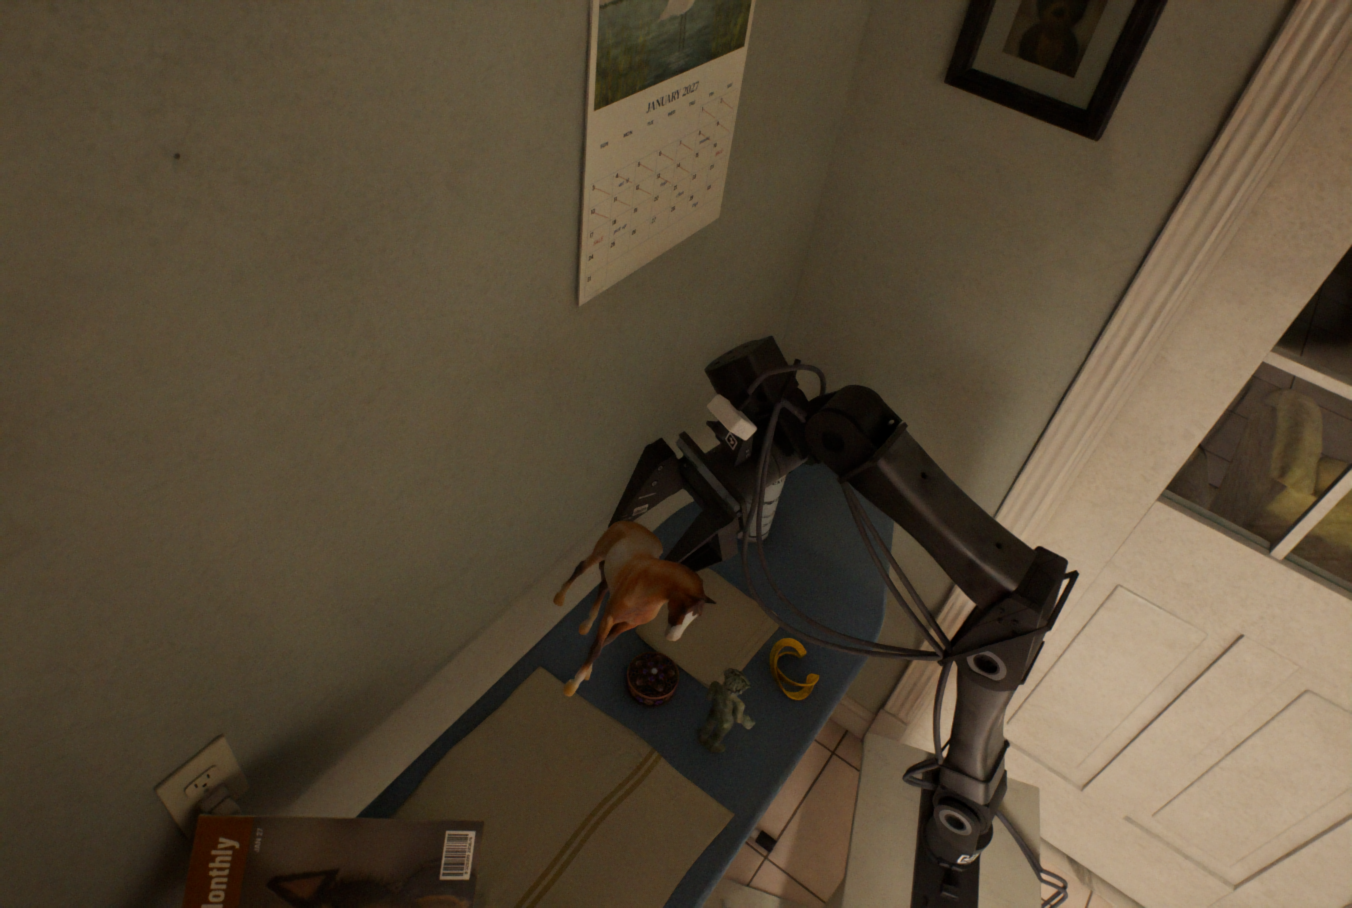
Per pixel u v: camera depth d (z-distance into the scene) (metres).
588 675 0.795
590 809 1.066
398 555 0.942
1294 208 1.093
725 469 0.835
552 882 1.003
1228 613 1.443
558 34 0.744
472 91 0.697
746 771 1.127
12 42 0.432
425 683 1.145
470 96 0.698
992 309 1.364
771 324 1.552
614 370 1.142
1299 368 1.194
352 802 1.143
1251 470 1.667
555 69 0.763
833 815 2.011
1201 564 1.425
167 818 0.841
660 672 1.171
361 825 0.885
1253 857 1.703
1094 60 1.091
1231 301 1.192
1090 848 1.947
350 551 0.868
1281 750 1.530
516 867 1.009
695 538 0.808
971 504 0.800
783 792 2.033
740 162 1.140
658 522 1.584
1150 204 1.154
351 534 0.856
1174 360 1.278
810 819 1.997
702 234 1.154
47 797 0.701
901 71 1.252
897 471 0.778
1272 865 1.676
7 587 0.579
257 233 0.600
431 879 0.899
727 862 1.047
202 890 0.833
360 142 0.633
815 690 1.224
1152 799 1.777
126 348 0.563
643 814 1.071
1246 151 1.049
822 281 1.523
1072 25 1.084
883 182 1.359
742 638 1.261
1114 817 1.851
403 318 0.763
